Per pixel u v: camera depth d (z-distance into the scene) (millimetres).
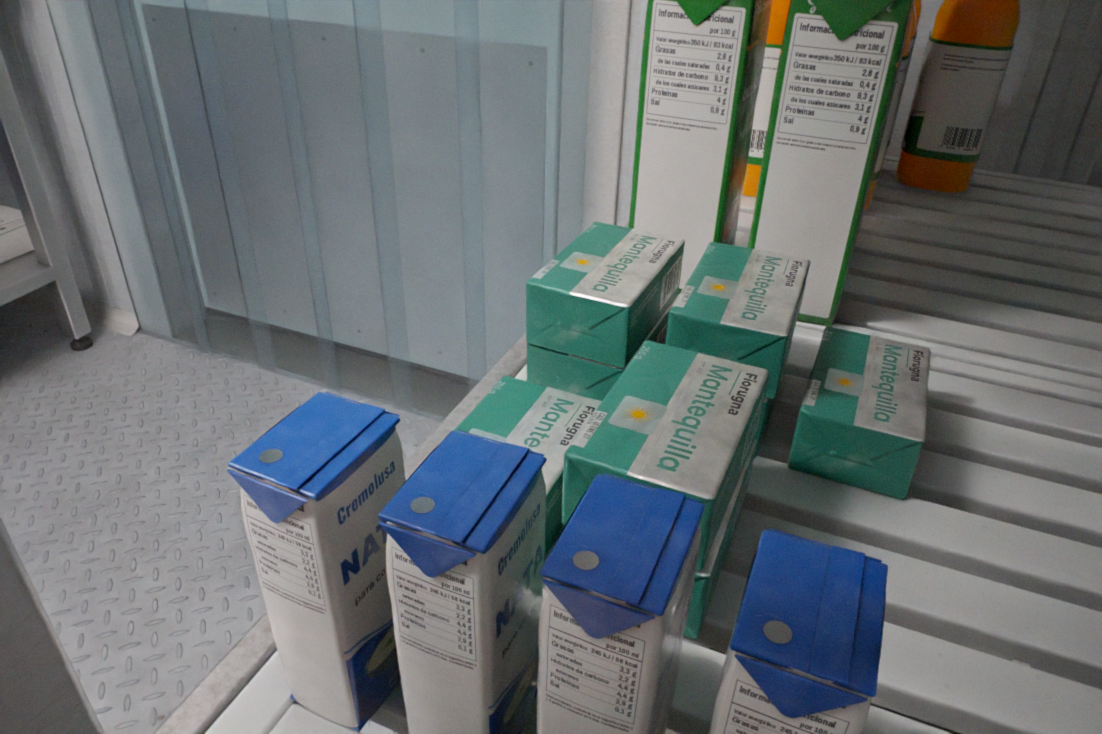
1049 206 783
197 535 1249
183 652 1067
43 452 1407
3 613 196
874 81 477
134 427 1474
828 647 192
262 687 314
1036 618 352
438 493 236
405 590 240
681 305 420
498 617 240
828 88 488
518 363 520
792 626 198
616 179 1141
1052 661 340
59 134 1569
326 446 252
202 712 306
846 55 476
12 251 1596
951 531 398
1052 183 842
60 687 218
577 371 457
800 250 546
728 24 494
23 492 1319
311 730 300
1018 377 519
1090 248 699
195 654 1065
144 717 985
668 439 324
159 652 1066
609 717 229
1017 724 308
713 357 378
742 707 202
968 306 600
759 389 357
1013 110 906
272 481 239
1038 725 308
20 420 1483
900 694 323
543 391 422
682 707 312
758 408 363
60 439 1439
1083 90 870
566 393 420
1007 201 791
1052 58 868
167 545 1229
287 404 1547
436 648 248
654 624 205
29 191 1497
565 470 321
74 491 1325
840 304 598
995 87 747
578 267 455
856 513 407
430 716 271
